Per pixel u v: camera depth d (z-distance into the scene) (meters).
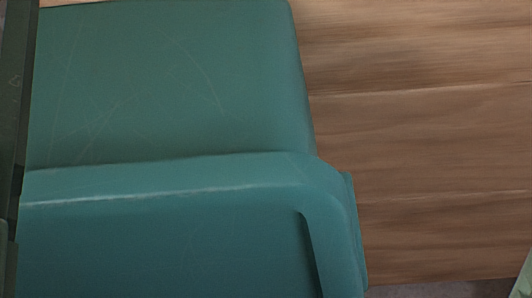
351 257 0.768
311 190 0.710
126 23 0.817
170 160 0.721
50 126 0.772
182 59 0.791
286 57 0.791
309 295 0.815
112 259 0.778
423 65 0.892
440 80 0.905
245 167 0.713
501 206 1.038
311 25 0.857
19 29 0.094
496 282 1.193
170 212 0.726
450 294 1.192
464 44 0.873
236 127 0.753
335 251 0.761
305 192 0.710
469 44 0.873
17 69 0.090
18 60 0.091
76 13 0.829
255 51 0.788
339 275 0.784
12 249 0.079
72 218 0.731
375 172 0.997
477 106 0.930
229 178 0.710
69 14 0.829
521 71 0.897
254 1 0.814
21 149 0.087
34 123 0.775
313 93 0.917
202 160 0.719
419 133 0.956
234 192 0.710
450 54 0.882
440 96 0.920
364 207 1.037
